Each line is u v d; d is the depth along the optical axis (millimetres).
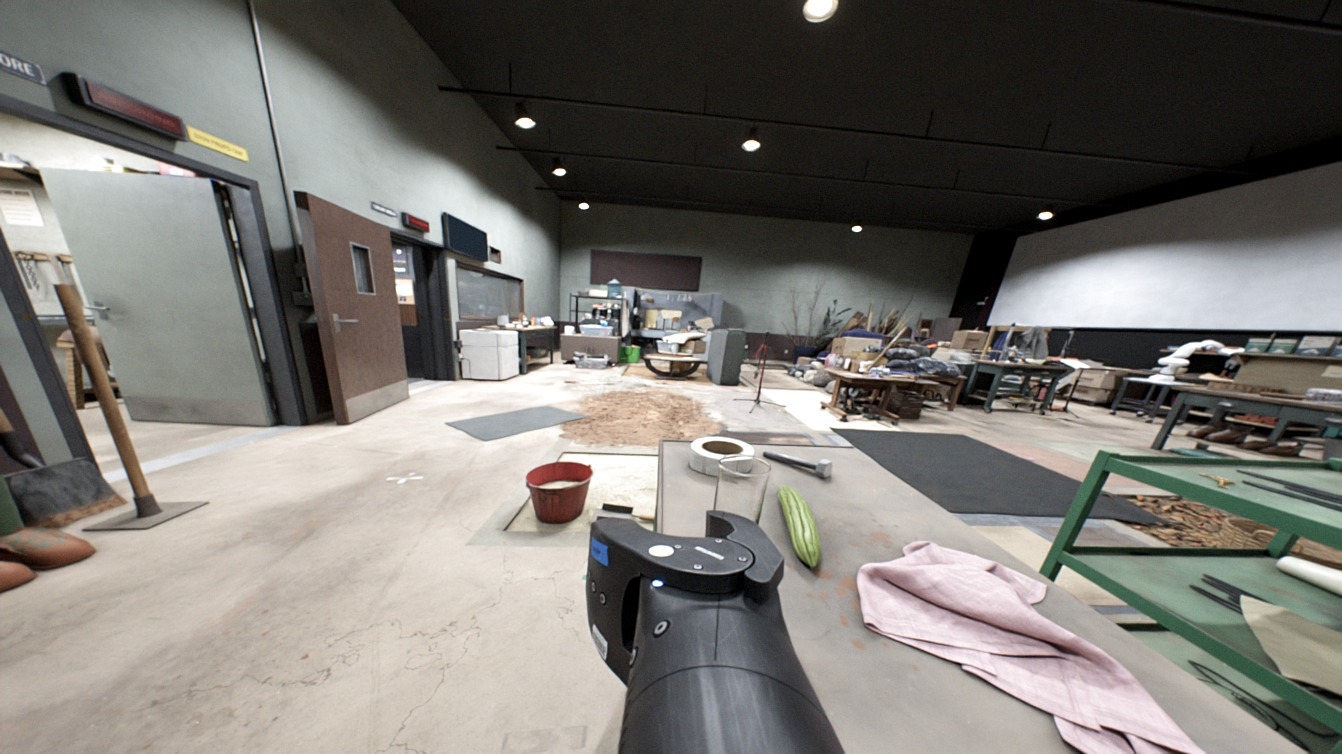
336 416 2518
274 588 1092
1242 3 2481
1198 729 248
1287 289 4092
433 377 4247
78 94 1418
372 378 2819
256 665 862
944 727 240
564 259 7975
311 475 1805
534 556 1307
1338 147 3872
